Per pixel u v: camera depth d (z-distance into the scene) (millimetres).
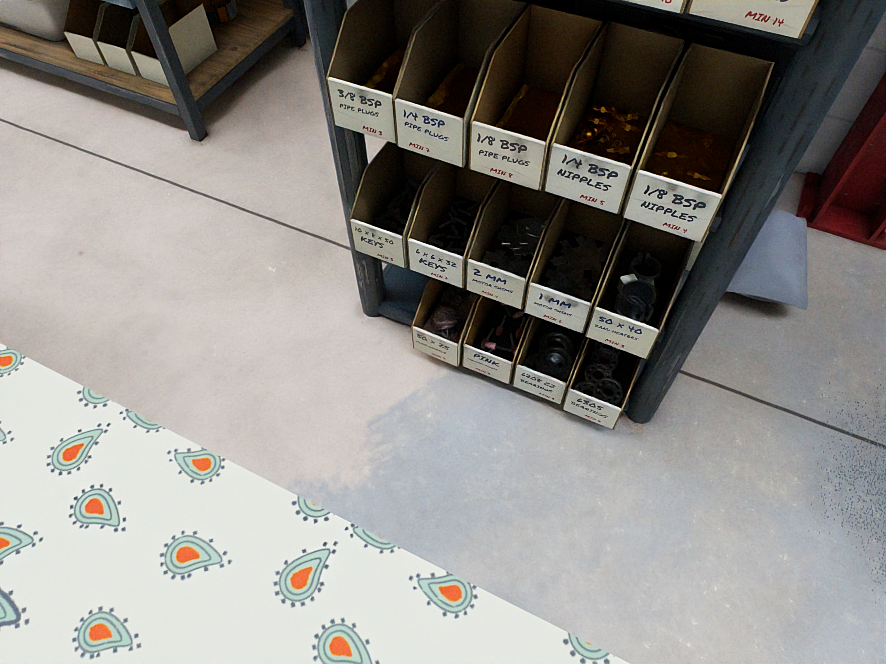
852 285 1641
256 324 1578
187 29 1879
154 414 1437
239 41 2042
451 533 1282
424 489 1335
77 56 1994
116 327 1575
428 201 1206
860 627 1178
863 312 1591
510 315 1499
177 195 1840
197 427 1418
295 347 1539
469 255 1148
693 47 902
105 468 580
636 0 674
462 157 957
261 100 2092
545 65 1025
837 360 1511
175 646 495
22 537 544
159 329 1571
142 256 1707
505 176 950
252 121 2030
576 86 879
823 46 686
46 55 2005
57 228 1768
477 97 915
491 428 1414
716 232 946
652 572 1237
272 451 1385
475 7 1001
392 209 1310
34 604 513
